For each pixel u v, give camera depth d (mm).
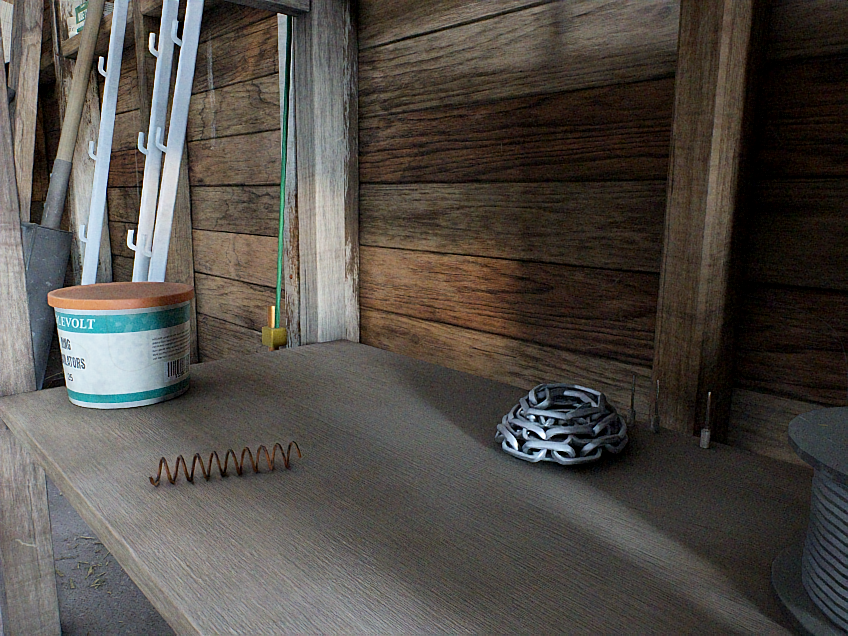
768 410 593
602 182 692
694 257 537
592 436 452
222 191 1345
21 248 594
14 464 614
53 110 2186
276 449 479
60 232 1334
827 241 543
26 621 641
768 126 564
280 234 900
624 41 653
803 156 547
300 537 355
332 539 354
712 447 493
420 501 399
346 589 308
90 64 1472
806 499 408
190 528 363
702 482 431
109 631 690
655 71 633
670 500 405
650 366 676
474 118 811
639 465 458
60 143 1459
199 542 349
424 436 509
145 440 494
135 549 341
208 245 1417
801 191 553
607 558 338
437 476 436
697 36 515
